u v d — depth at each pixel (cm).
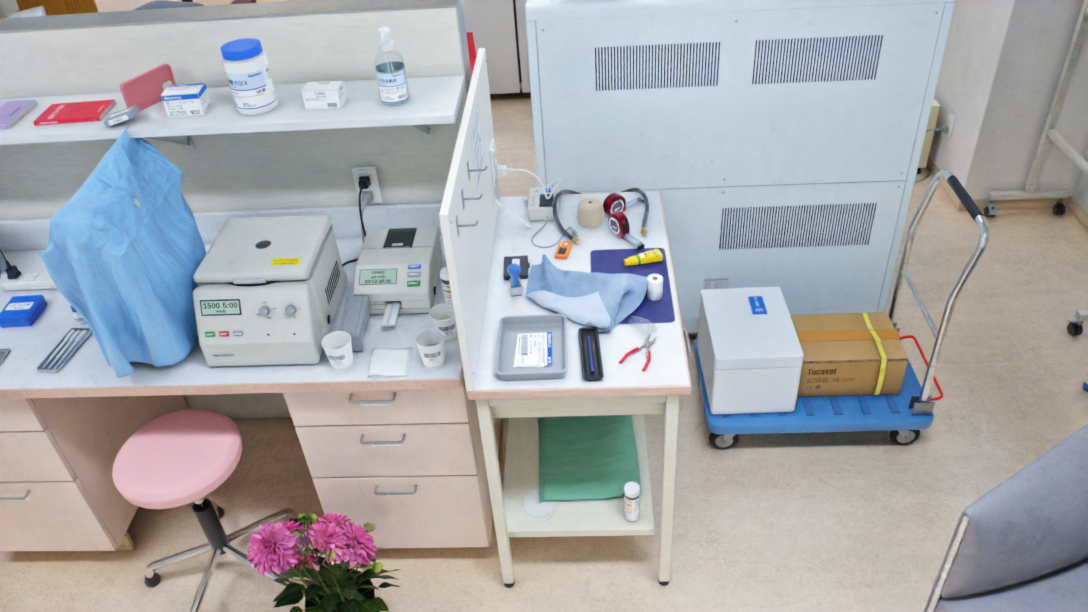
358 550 213.1
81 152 245.6
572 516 240.6
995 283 348.5
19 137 214.7
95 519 247.7
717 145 275.4
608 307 217.3
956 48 388.1
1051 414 289.6
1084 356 311.2
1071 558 184.5
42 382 213.3
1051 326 325.4
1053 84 354.0
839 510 263.5
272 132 240.3
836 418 271.8
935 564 246.2
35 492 240.9
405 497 237.5
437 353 205.5
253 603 249.3
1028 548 178.6
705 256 301.9
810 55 256.2
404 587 250.8
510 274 223.6
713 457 283.7
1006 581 183.9
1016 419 288.8
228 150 244.1
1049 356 312.3
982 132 368.3
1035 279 349.0
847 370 272.0
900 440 280.4
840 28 250.9
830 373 272.9
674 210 290.7
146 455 224.8
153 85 224.2
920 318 333.8
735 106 267.0
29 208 257.8
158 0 572.7
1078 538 181.5
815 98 264.6
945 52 400.3
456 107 212.6
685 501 269.9
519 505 244.8
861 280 306.5
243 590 253.1
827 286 308.5
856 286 308.2
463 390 211.9
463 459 227.3
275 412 308.8
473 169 208.7
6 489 240.5
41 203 256.6
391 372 208.3
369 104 216.1
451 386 207.0
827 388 277.0
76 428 239.2
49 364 218.4
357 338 211.4
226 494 283.1
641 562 253.0
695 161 279.1
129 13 227.9
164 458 223.4
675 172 281.8
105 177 200.1
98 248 186.7
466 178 196.5
